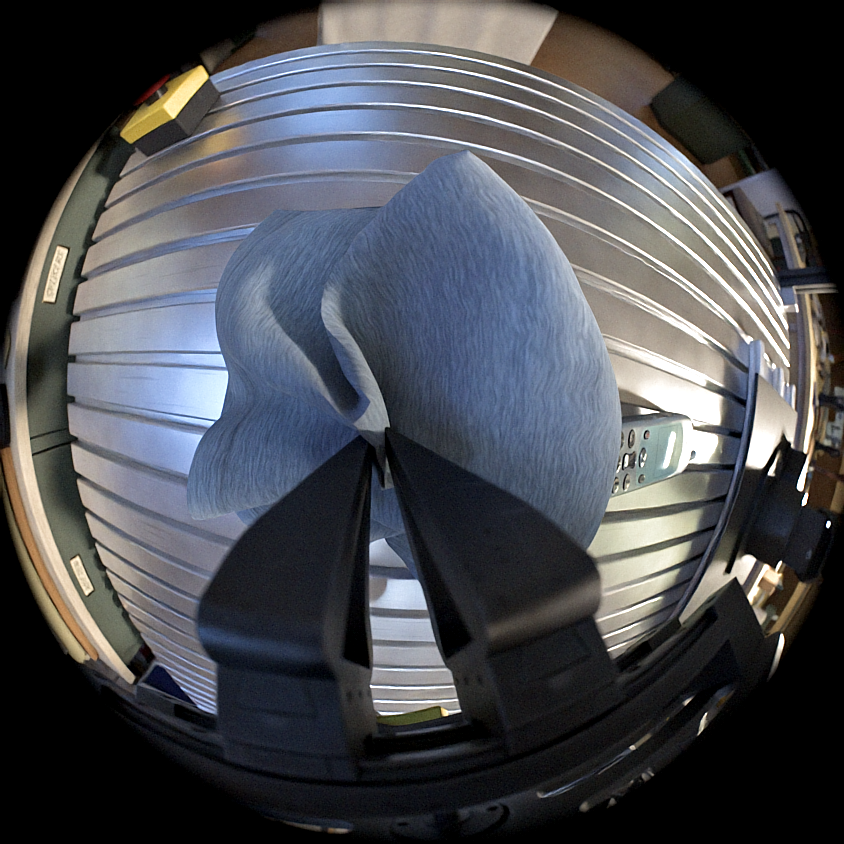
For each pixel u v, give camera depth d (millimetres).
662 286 150
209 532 155
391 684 188
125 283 109
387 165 122
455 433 102
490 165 127
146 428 129
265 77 84
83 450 120
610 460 95
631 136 124
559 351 79
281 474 98
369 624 60
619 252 143
